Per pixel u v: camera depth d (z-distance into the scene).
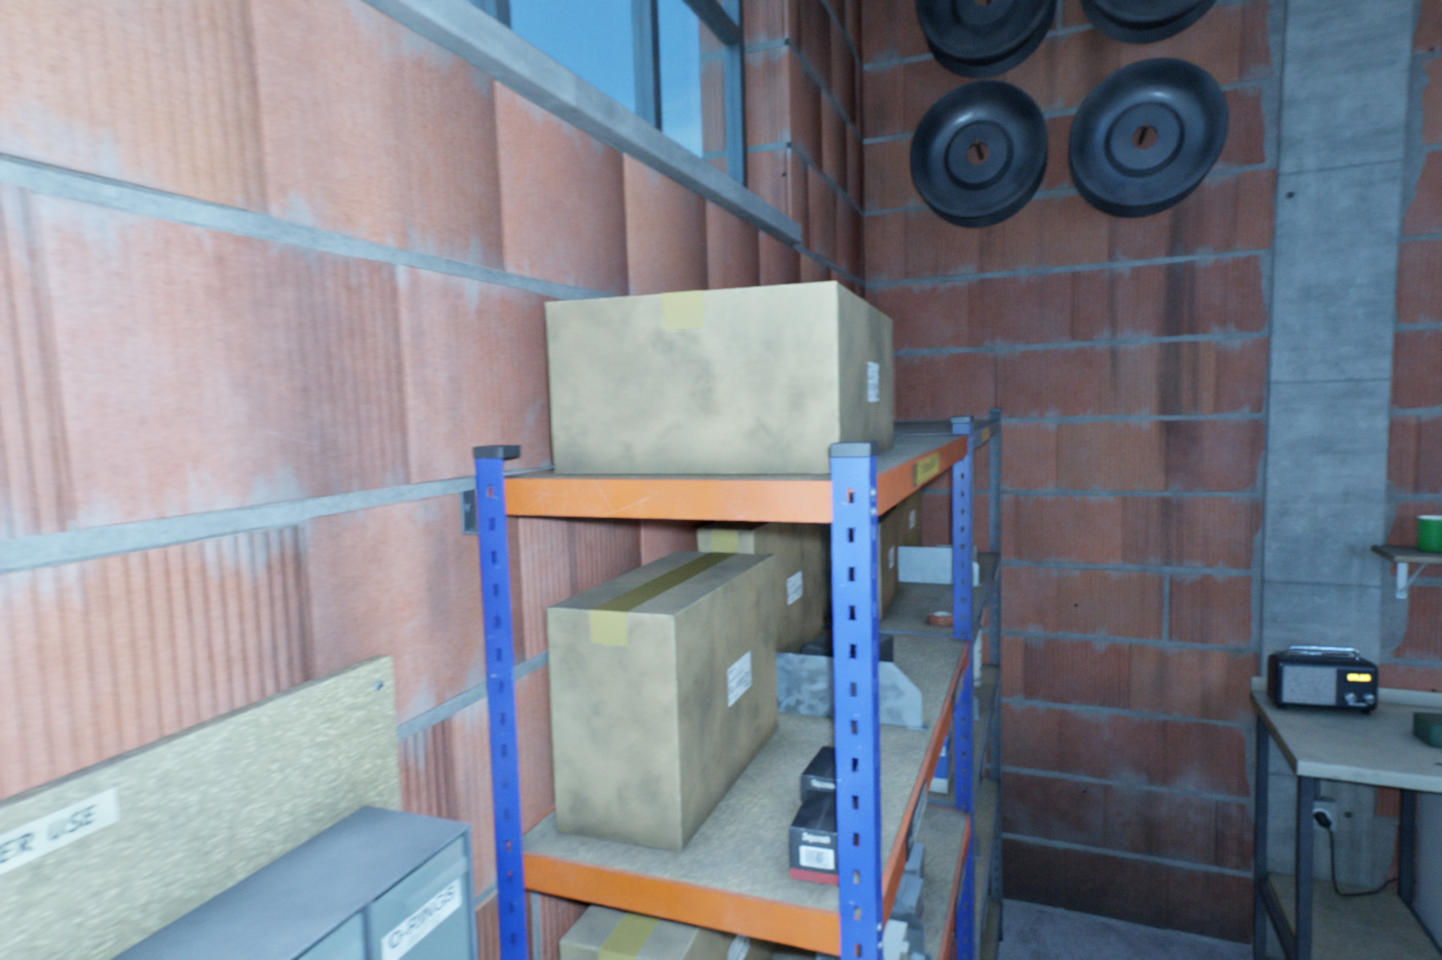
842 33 2.680
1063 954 2.803
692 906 0.909
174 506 0.663
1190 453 2.728
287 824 0.736
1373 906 2.542
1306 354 2.574
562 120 1.173
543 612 1.136
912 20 2.905
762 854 0.969
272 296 0.744
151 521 0.648
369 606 0.850
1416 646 2.569
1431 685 2.564
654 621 0.960
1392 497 2.550
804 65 2.295
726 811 1.072
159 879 0.634
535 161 1.112
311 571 0.785
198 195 0.681
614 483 0.893
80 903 0.585
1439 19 2.411
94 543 0.610
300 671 0.777
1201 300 2.675
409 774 0.908
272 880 0.693
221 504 0.700
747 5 2.183
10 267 0.563
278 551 0.753
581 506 0.911
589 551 1.247
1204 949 2.819
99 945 0.597
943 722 1.360
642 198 1.400
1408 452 2.527
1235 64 2.587
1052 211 2.803
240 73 0.716
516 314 1.077
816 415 0.886
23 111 0.570
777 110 2.181
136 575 0.640
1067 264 2.802
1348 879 2.674
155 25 0.651
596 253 1.262
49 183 0.587
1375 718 2.457
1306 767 2.181
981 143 2.726
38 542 0.578
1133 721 2.867
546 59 1.091
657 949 1.026
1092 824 2.949
